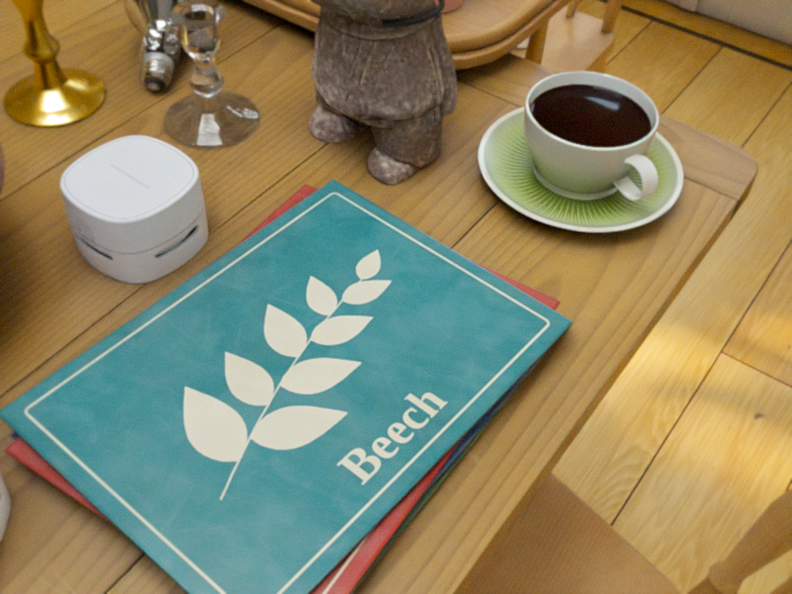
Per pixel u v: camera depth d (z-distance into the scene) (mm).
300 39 874
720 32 2330
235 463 529
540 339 601
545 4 868
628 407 1530
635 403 1537
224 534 499
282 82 825
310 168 746
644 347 1620
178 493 514
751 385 1571
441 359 586
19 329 621
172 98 803
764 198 1906
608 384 619
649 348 1619
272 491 517
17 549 513
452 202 724
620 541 859
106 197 626
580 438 1485
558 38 1229
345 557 498
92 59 839
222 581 480
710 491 1427
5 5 896
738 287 1729
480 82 837
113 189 632
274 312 608
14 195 711
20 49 846
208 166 743
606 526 869
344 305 615
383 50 669
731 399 1549
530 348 595
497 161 741
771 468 1459
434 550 522
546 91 731
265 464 529
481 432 571
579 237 702
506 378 578
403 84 681
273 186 729
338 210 678
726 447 1483
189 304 610
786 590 623
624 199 721
